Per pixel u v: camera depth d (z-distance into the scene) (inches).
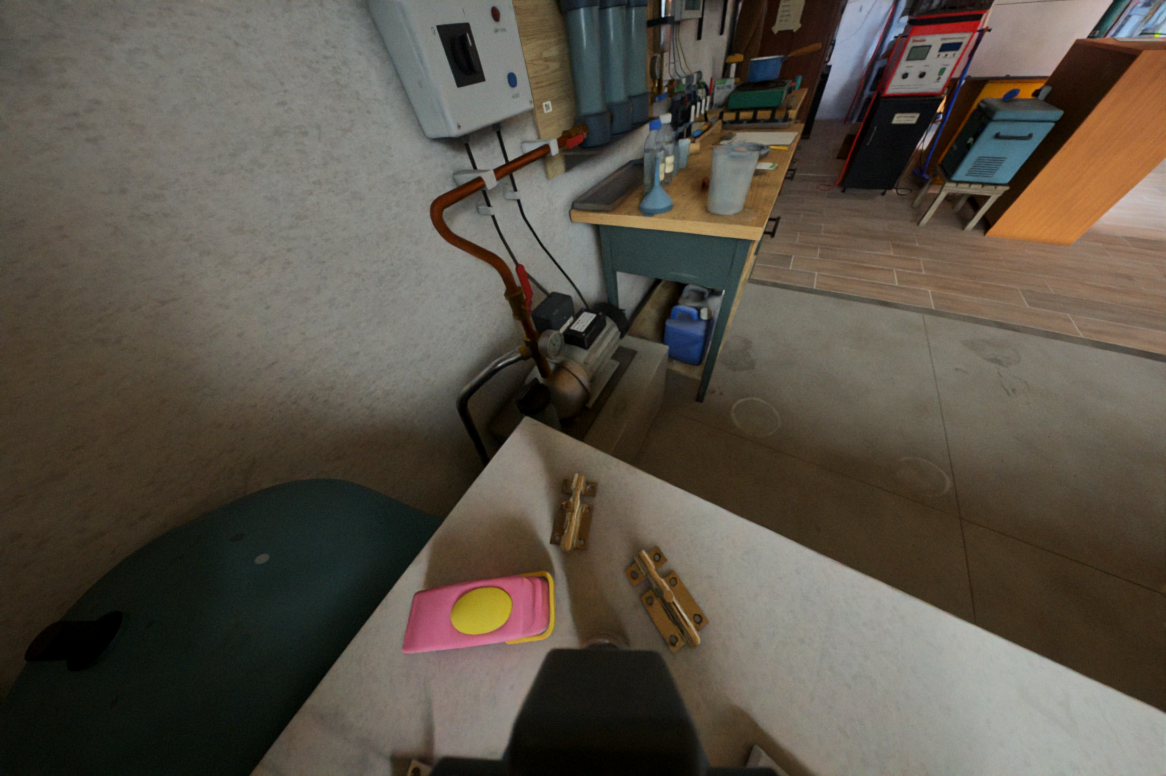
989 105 64.21
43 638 8.19
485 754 7.19
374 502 16.06
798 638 7.79
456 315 28.08
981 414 44.39
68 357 11.38
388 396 24.69
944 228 79.04
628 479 11.31
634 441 41.68
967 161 68.10
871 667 7.22
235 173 13.83
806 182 111.12
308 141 15.69
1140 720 5.89
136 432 13.62
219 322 15.01
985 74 76.26
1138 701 6.07
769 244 84.88
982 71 76.17
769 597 8.45
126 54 10.29
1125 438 38.96
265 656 9.90
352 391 22.05
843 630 7.75
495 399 37.11
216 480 16.77
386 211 20.18
